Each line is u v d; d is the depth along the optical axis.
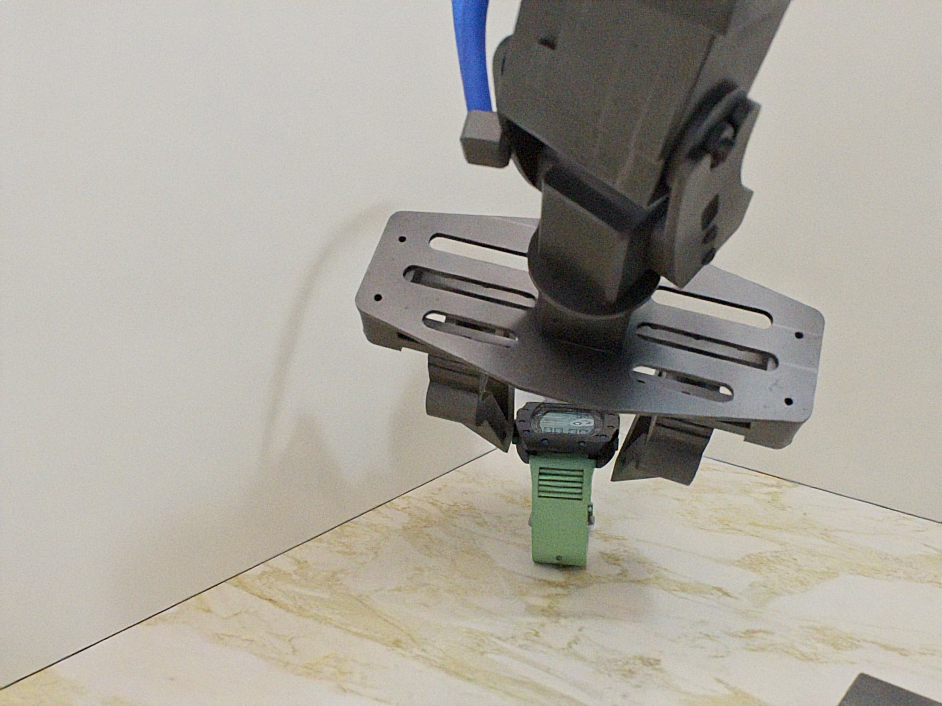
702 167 0.193
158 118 0.313
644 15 0.172
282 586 0.373
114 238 0.309
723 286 0.301
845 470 0.447
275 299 0.368
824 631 0.342
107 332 0.314
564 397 0.283
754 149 0.439
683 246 0.222
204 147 0.329
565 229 0.245
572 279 0.261
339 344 0.400
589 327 0.280
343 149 0.380
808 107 0.418
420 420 0.453
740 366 0.286
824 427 0.449
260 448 0.377
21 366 0.292
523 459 0.371
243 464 0.371
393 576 0.380
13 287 0.285
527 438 0.369
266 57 0.342
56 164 0.288
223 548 0.372
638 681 0.314
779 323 0.293
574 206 0.234
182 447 0.347
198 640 0.337
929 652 0.328
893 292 0.413
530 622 0.349
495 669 0.321
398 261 0.308
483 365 0.289
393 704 0.303
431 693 0.308
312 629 0.344
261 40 0.338
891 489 0.434
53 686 0.310
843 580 0.376
